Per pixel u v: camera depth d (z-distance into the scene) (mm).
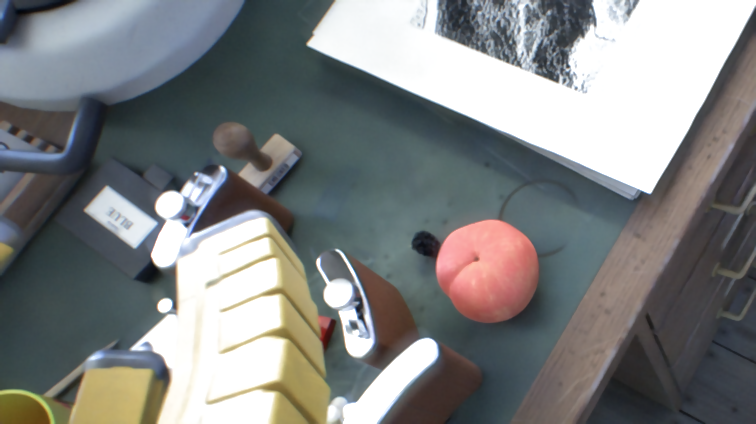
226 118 764
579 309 640
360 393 654
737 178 872
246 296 159
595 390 620
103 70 421
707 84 658
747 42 682
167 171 758
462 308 601
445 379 558
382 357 573
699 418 1338
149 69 425
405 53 725
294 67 768
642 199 658
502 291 587
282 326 150
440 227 687
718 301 1153
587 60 688
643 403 1364
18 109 811
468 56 714
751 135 822
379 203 706
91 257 745
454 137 711
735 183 875
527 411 623
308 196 722
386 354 576
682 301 916
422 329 661
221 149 671
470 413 631
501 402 628
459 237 597
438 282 671
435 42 725
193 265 176
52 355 720
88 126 421
